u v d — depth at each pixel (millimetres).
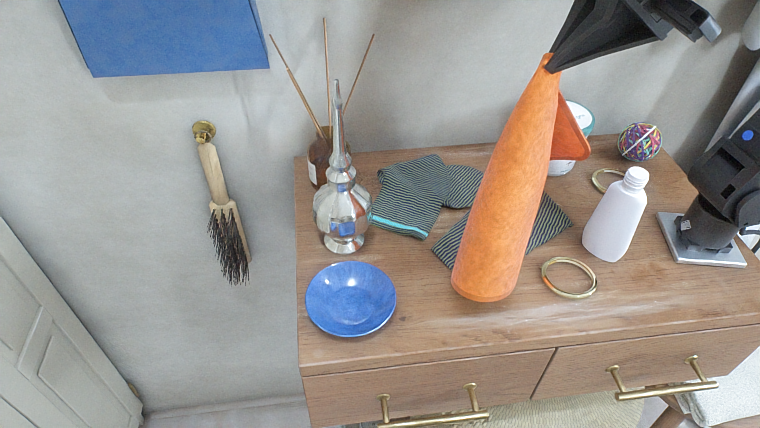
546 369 624
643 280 621
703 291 611
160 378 1210
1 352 761
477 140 810
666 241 668
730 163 564
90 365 1023
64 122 689
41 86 648
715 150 572
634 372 663
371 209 608
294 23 633
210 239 891
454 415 595
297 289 604
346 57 676
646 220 695
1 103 657
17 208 784
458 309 587
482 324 573
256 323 1098
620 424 793
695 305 596
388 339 558
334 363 539
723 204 562
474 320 577
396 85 717
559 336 565
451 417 593
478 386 630
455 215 696
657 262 642
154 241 876
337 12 630
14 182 749
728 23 717
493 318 579
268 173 801
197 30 587
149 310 1014
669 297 604
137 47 597
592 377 657
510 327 571
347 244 642
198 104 697
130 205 811
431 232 673
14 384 774
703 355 654
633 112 812
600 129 828
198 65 631
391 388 601
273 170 798
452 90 736
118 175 765
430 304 591
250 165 785
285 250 939
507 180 471
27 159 723
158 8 557
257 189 822
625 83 768
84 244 859
